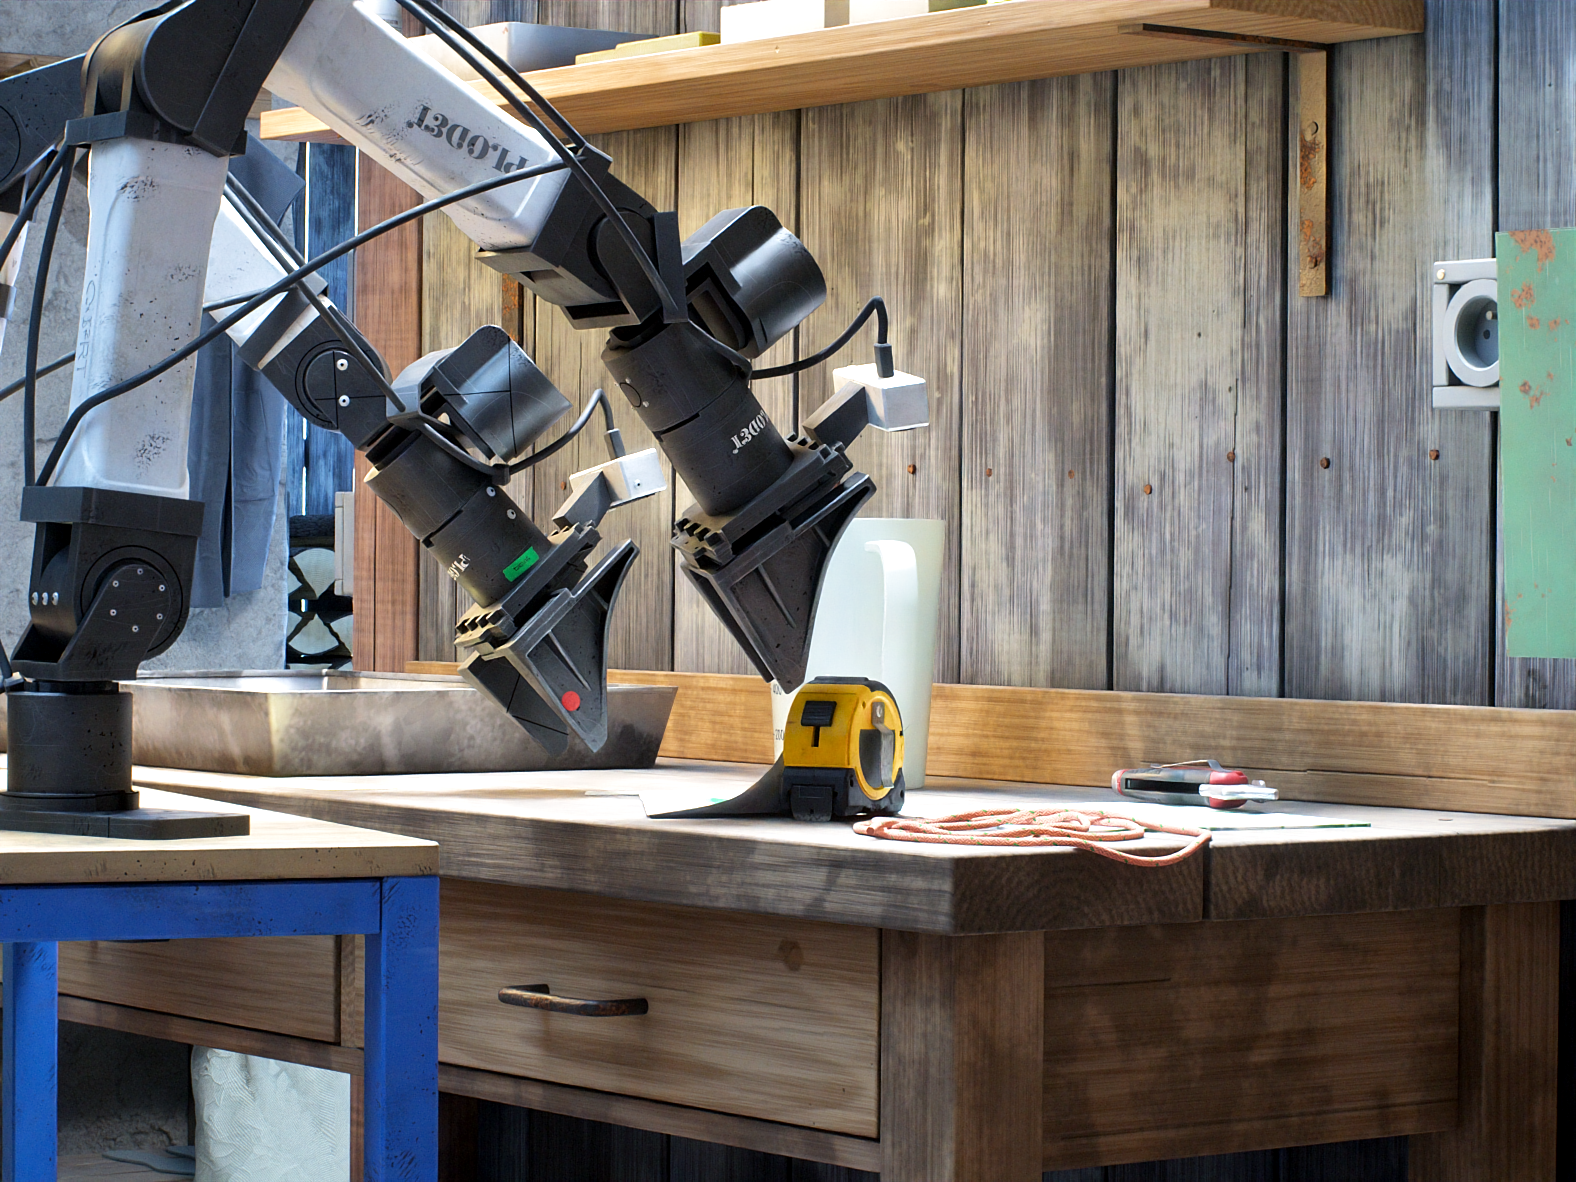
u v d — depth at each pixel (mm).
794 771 2414
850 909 2214
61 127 2594
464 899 2569
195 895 2098
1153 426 2787
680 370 2357
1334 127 2659
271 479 6592
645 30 3229
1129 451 2805
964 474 2933
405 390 2596
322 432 10647
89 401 2200
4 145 2594
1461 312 2503
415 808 2537
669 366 2355
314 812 2626
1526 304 2402
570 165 2230
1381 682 2625
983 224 2919
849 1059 2280
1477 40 2565
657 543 3212
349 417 2603
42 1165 2800
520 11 3361
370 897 2134
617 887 2376
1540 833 2397
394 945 2137
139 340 2215
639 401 2371
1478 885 2368
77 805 2189
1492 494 2556
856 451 3029
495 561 2627
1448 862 2354
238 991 2776
